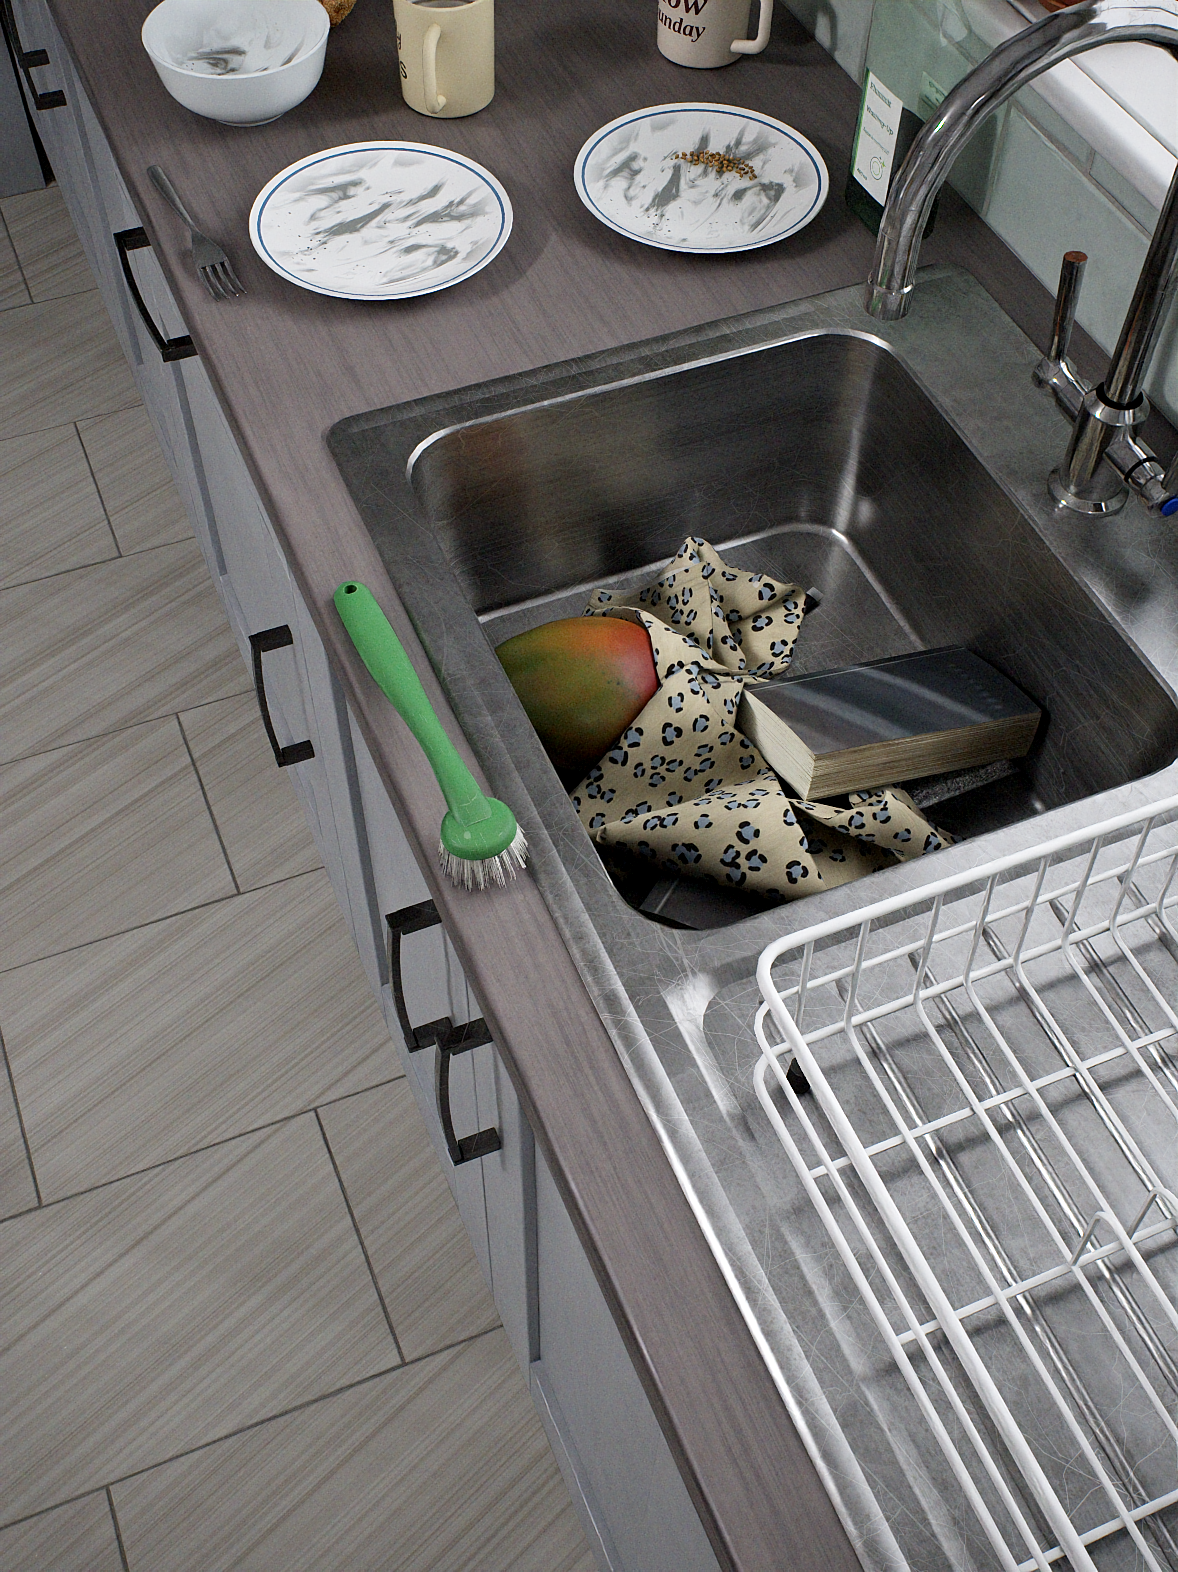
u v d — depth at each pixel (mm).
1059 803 1171
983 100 824
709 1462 754
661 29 1432
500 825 917
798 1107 779
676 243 1266
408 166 1326
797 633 1222
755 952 911
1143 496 1051
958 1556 731
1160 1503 728
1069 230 1213
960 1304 802
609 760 1143
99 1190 1787
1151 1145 852
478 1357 1685
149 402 2193
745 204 1313
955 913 935
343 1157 1812
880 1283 808
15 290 2696
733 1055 880
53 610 2283
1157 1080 874
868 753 1106
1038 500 1123
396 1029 1645
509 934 919
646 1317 793
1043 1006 871
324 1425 1644
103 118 1391
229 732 2160
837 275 1271
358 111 1396
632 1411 1057
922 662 1199
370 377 1195
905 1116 861
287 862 2041
